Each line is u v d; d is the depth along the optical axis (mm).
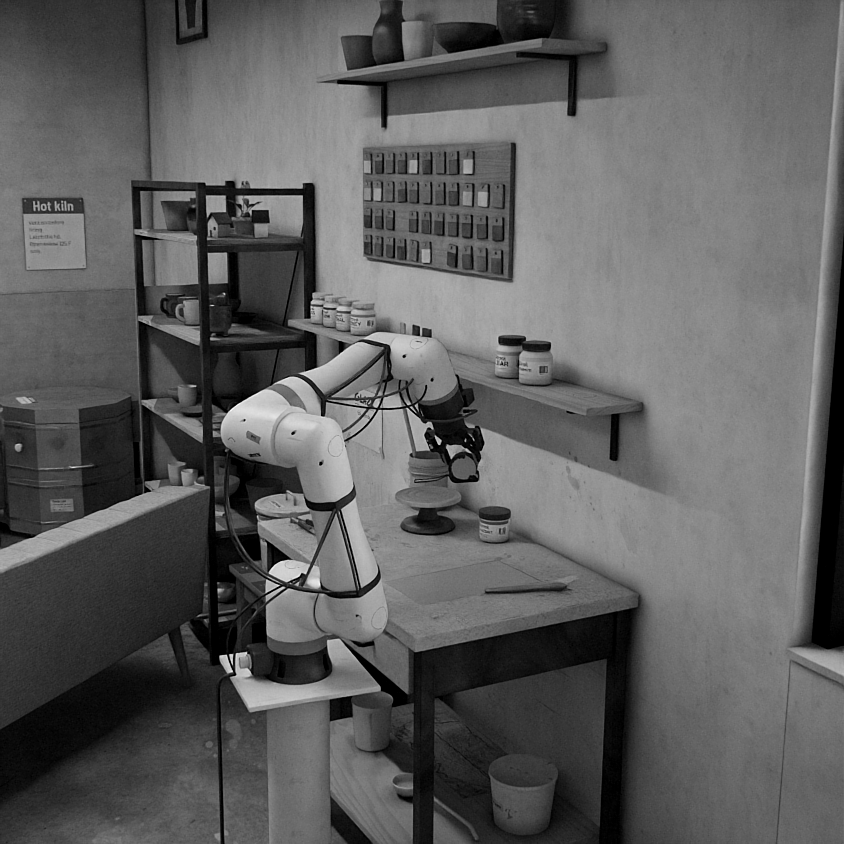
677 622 2731
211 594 4446
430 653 2593
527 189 3116
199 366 5197
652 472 2762
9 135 5864
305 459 2323
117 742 3894
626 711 2937
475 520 3419
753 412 2452
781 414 2382
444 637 2588
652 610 2809
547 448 3143
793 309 2329
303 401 2497
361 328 3834
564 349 3033
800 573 2390
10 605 3342
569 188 2951
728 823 2637
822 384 2320
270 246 4306
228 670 2677
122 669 4465
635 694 2898
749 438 2469
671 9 2562
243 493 4964
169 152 5905
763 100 2349
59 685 3621
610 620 2833
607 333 2867
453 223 3427
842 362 2302
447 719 3587
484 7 3221
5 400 5513
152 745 3876
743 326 2455
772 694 2477
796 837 2453
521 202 3147
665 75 2598
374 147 3852
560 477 3101
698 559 2646
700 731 2694
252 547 5330
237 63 4942
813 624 2432
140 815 3454
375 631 2496
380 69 3396
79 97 5988
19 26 5794
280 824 2692
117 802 3524
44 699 3567
